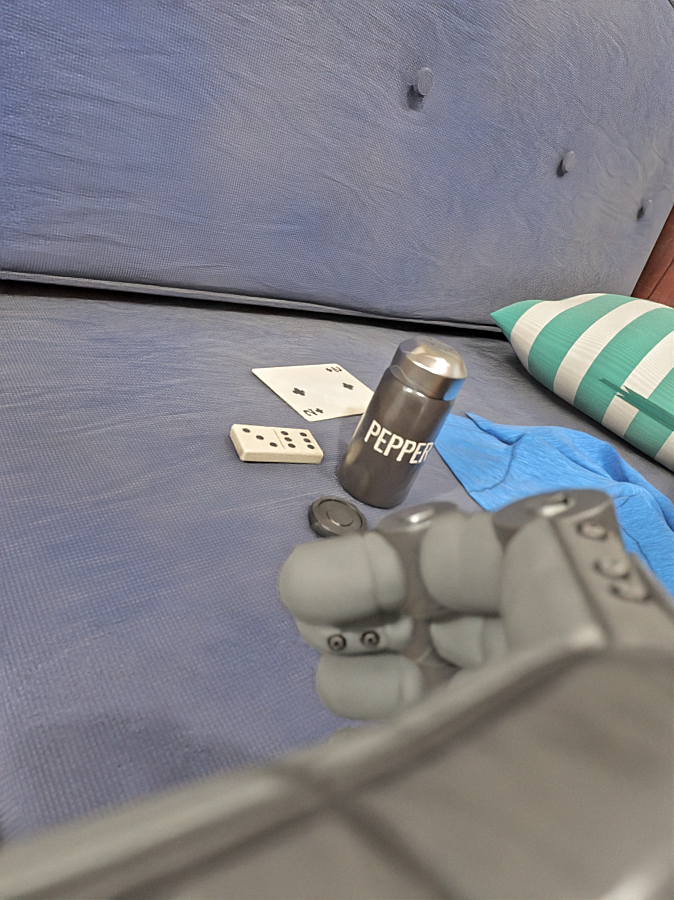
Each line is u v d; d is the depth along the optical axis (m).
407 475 0.297
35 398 0.290
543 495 0.084
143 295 0.437
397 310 0.570
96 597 0.210
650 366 0.526
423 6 0.421
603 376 0.545
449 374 0.269
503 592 0.066
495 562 0.078
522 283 0.667
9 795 0.154
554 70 0.529
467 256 0.587
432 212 0.528
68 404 0.296
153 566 0.229
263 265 0.450
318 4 0.374
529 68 0.509
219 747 0.180
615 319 0.558
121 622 0.205
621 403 0.539
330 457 0.332
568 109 0.570
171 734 0.178
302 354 0.453
